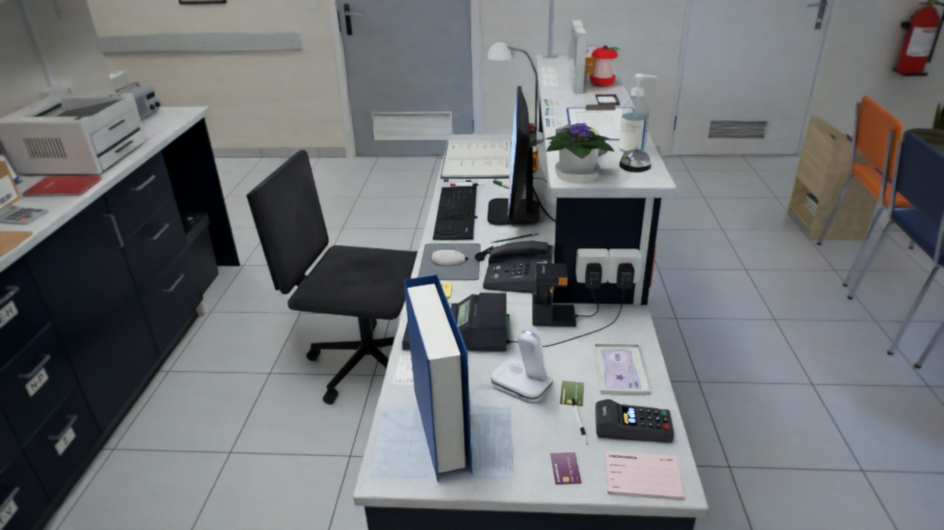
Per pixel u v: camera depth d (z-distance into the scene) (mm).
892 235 3679
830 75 4442
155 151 2682
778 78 4474
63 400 2168
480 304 1734
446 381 1217
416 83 4652
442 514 1316
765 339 2898
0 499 1904
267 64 4648
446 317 1294
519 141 1987
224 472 2328
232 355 2908
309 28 4501
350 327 3066
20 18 2555
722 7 4266
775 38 4343
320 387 2706
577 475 1335
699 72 4486
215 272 3475
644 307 1846
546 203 2444
